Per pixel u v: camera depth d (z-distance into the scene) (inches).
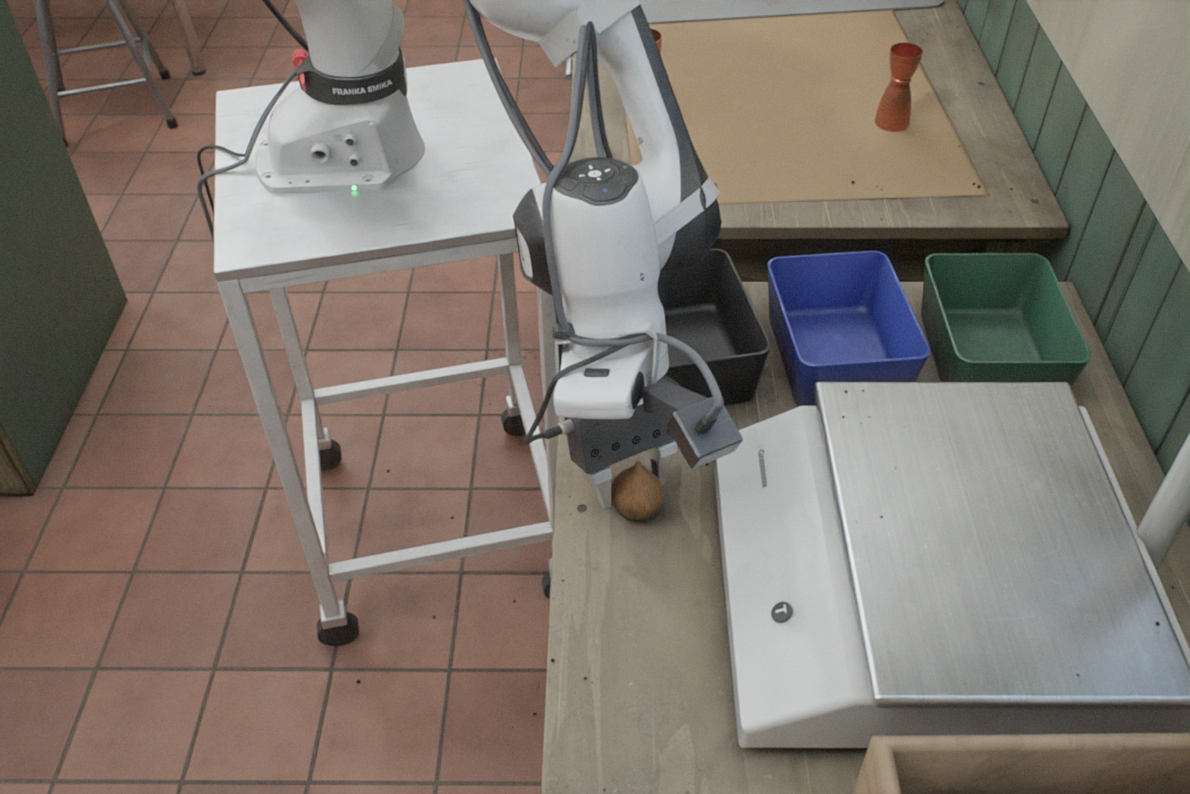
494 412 89.66
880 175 52.27
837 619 32.61
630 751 33.23
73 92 115.95
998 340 46.11
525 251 36.75
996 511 34.46
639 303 34.62
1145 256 42.71
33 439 83.64
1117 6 45.03
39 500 83.36
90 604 76.62
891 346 44.99
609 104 57.16
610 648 35.79
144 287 101.47
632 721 33.94
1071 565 32.96
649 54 36.86
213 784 67.20
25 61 82.45
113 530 81.26
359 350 95.12
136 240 106.61
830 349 45.78
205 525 81.53
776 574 34.86
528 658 73.31
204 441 87.59
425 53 132.96
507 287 76.88
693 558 38.34
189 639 74.55
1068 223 49.88
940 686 30.11
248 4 142.69
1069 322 43.01
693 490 40.54
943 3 65.13
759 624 34.01
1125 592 32.26
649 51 36.85
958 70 59.43
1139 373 43.20
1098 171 46.83
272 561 79.14
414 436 87.82
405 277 102.24
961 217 49.87
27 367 82.77
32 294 83.48
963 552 33.34
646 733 33.65
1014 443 36.51
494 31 136.88
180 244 106.10
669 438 38.60
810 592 33.74
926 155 53.49
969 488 35.13
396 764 68.04
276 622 75.46
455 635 74.62
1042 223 49.50
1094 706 29.95
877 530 33.96
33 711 70.79
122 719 70.35
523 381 80.82
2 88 79.32
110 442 87.59
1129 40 43.99
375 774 67.58
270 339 96.22
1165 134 41.14
